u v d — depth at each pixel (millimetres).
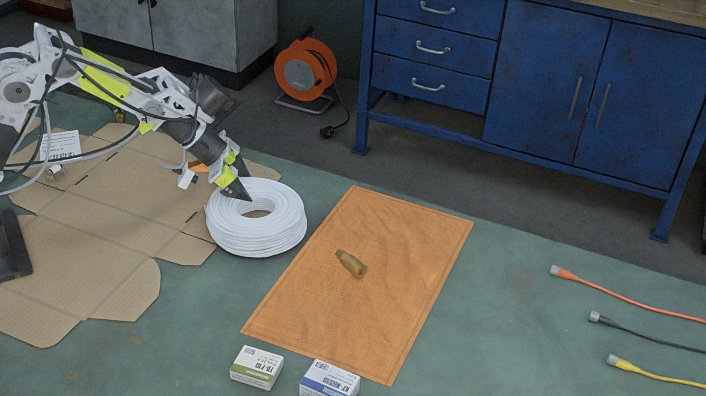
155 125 1228
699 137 2469
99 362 1074
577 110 2598
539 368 1109
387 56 2787
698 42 2312
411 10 2646
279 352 1106
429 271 1263
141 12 3387
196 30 3315
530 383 1086
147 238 1288
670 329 1187
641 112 2508
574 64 2512
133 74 3497
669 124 2492
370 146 3128
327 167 2990
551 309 1208
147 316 1149
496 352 1129
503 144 2792
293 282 1224
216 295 1193
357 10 3369
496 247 1324
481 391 1069
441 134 2878
